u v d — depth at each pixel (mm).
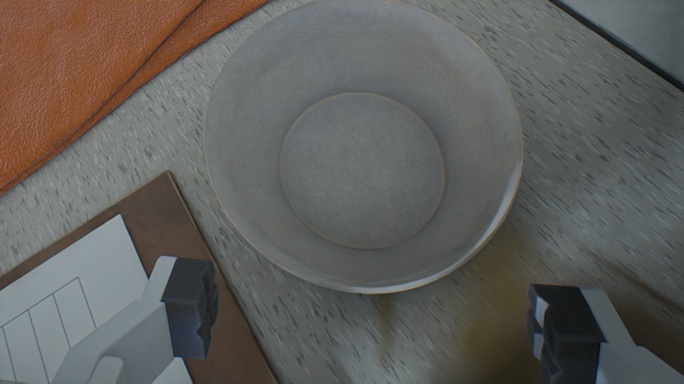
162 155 250
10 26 313
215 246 222
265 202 208
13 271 236
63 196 252
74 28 299
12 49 303
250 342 198
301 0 275
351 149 224
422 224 202
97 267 226
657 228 187
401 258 187
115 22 292
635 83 213
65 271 229
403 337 190
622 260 185
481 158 192
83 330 214
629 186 195
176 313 138
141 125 261
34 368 212
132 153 255
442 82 210
